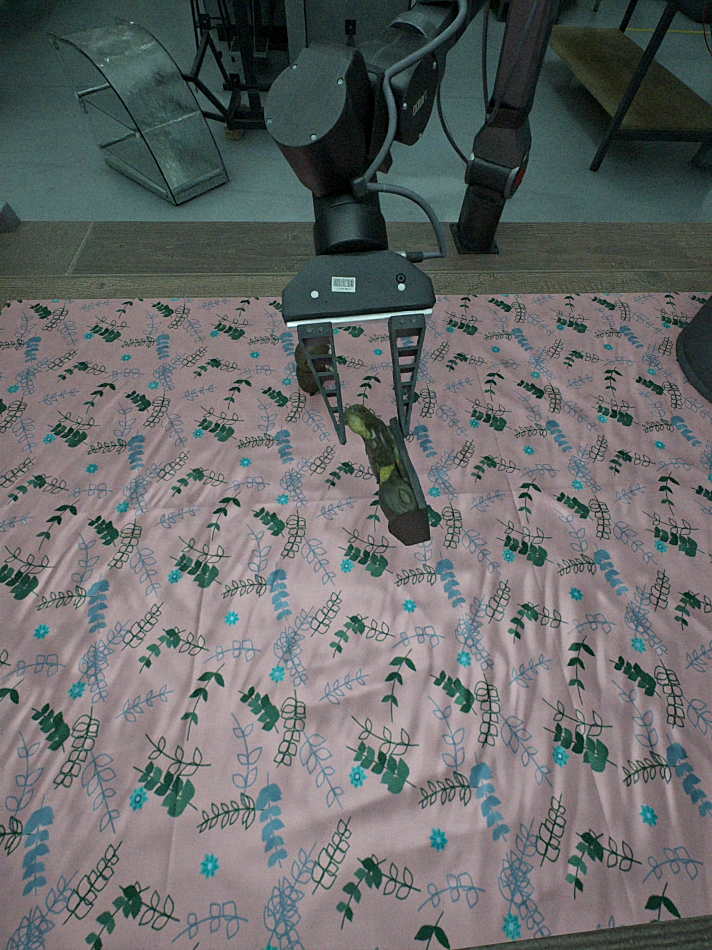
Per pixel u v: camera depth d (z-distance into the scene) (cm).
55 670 37.2
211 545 43.8
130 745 34.6
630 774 35.1
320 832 32.3
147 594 40.9
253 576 42.3
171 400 53.5
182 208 203.1
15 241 69.5
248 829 32.2
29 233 70.8
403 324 32.1
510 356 60.4
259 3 302.3
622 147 260.8
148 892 30.2
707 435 54.4
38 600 40.2
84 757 34.1
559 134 266.7
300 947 29.1
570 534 46.3
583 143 261.3
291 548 44.0
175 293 64.5
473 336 62.3
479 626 40.7
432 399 55.5
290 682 37.5
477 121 271.5
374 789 33.8
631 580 43.8
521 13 46.1
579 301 67.7
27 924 29.1
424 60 29.3
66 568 41.9
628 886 31.5
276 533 44.8
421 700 37.2
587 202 223.4
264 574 42.5
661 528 47.1
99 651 38.1
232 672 37.7
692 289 70.9
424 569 43.5
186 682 37.2
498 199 65.8
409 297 31.7
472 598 42.1
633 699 38.0
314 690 37.3
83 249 69.2
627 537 46.4
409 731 36.0
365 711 36.6
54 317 60.4
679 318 66.6
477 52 342.6
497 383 57.5
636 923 30.4
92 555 42.7
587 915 30.5
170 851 31.3
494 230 71.2
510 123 55.9
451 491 48.4
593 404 56.3
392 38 30.7
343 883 30.9
